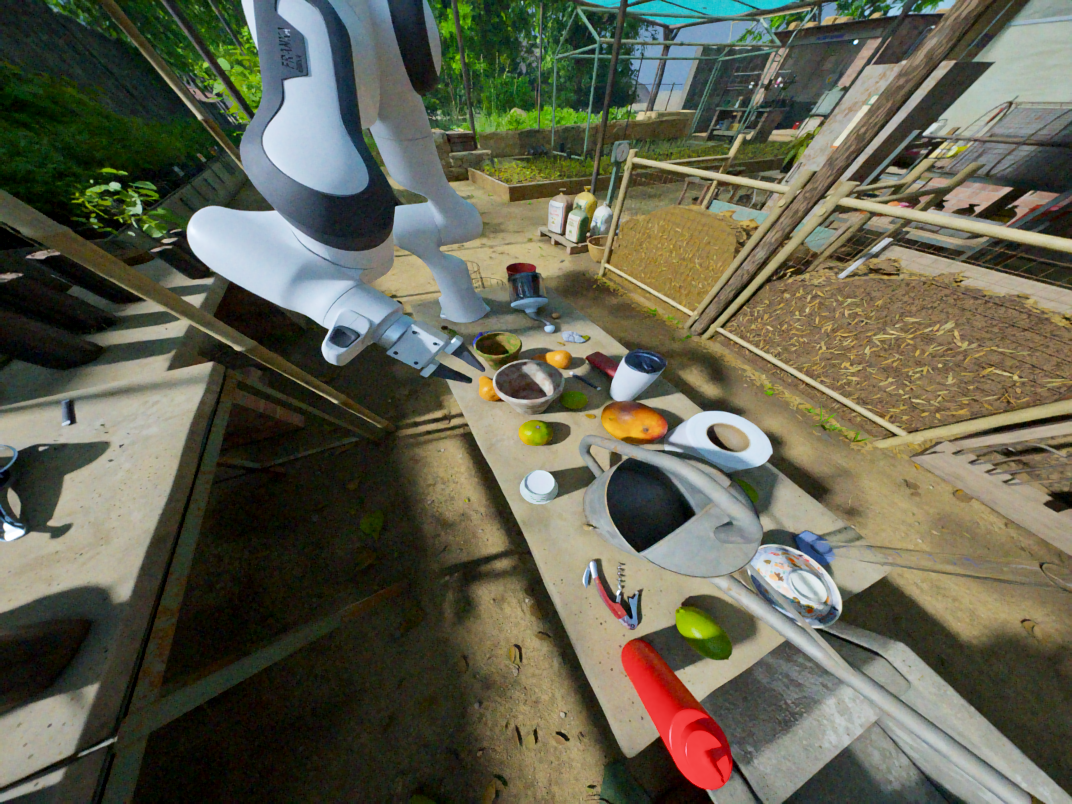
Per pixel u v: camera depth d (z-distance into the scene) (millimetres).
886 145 1822
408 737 685
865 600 853
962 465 1041
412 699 726
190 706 328
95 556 358
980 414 938
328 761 661
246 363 1653
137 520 388
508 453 573
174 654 793
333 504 1076
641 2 5518
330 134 194
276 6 189
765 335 1445
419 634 815
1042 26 2728
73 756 671
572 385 703
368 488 1117
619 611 388
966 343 897
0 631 271
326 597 878
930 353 977
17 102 2555
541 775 644
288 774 649
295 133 182
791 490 512
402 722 701
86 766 254
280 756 668
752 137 7264
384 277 2409
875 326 1067
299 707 721
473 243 2929
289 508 1068
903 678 459
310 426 1333
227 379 628
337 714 712
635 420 494
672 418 627
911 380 1052
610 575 426
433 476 1151
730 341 1638
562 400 620
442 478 1144
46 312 829
